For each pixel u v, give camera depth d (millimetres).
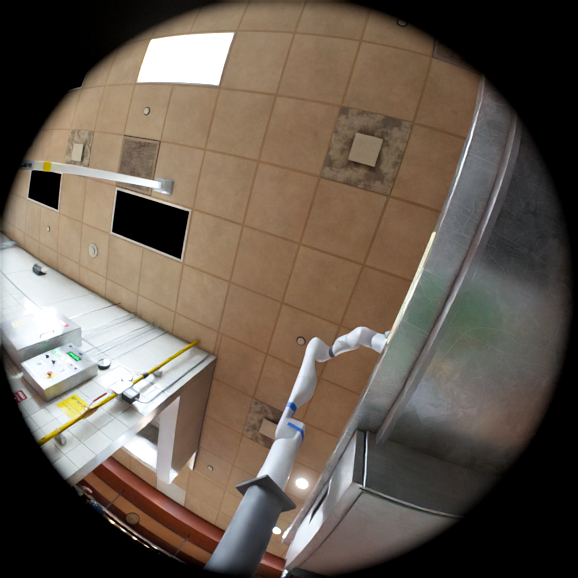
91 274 3327
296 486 2971
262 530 560
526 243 432
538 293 439
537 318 448
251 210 2433
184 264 2797
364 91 1929
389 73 1839
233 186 2440
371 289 2241
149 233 2859
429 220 1990
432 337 503
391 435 594
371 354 2357
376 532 495
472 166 437
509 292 459
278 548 3388
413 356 543
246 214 2459
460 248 474
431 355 497
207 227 2615
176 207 2679
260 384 2805
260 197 2381
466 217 459
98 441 1552
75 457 1370
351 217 2172
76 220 3236
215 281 2715
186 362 2663
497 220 442
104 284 3275
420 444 576
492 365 493
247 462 3127
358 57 1878
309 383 1082
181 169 2576
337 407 2574
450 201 463
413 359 544
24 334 1885
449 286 494
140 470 3996
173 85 2416
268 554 3459
